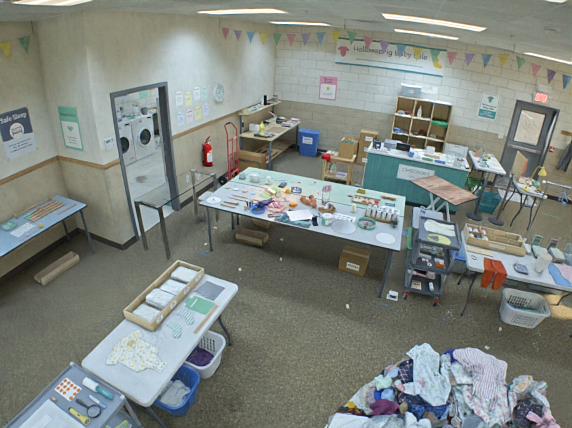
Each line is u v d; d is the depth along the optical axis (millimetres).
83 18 2724
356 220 3690
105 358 1890
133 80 3640
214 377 2622
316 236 4704
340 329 3188
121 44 3301
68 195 4105
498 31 2888
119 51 3306
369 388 1812
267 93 7421
